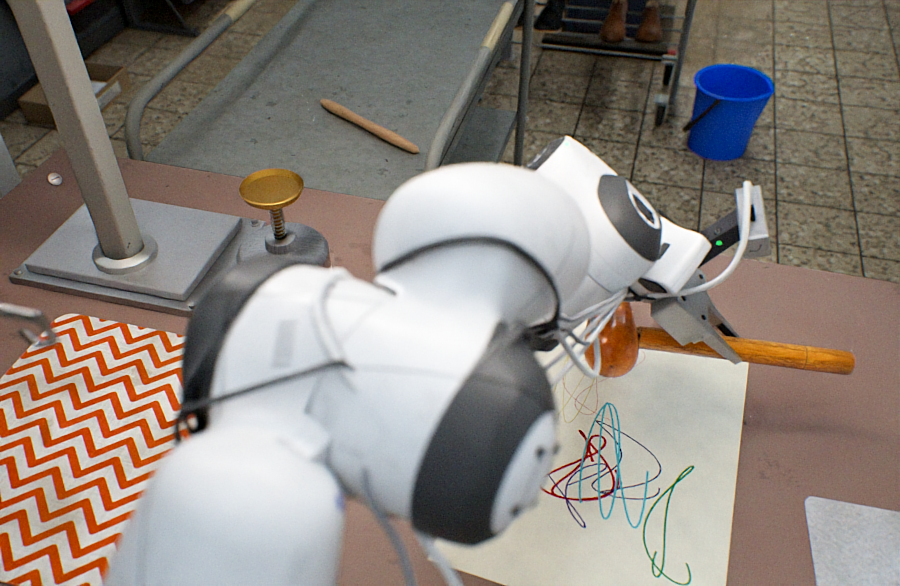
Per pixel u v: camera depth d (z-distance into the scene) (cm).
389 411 39.7
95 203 113.1
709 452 98.2
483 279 45.1
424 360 40.7
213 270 121.4
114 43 387.2
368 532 90.7
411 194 46.6
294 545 36.3
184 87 356.7
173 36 392.7
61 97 102.2
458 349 41.4
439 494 38.9
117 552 38.3
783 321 114.6
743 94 314.2
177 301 116.5
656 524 91.1
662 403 103.7
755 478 95.7
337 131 158.2
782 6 410.6
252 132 158.1
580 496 93.8
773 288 119.6
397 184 145.1
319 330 41.0
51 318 116.2
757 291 119.2
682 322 87.3
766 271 122.4
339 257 125.6
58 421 102.2
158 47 384.3
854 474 96.2
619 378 106.8
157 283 116.9
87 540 90.2
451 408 39.0
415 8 199.1
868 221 283.5
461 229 44.8
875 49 375.4
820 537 89.8
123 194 114.9
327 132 158.0
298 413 40.9
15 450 99.1
